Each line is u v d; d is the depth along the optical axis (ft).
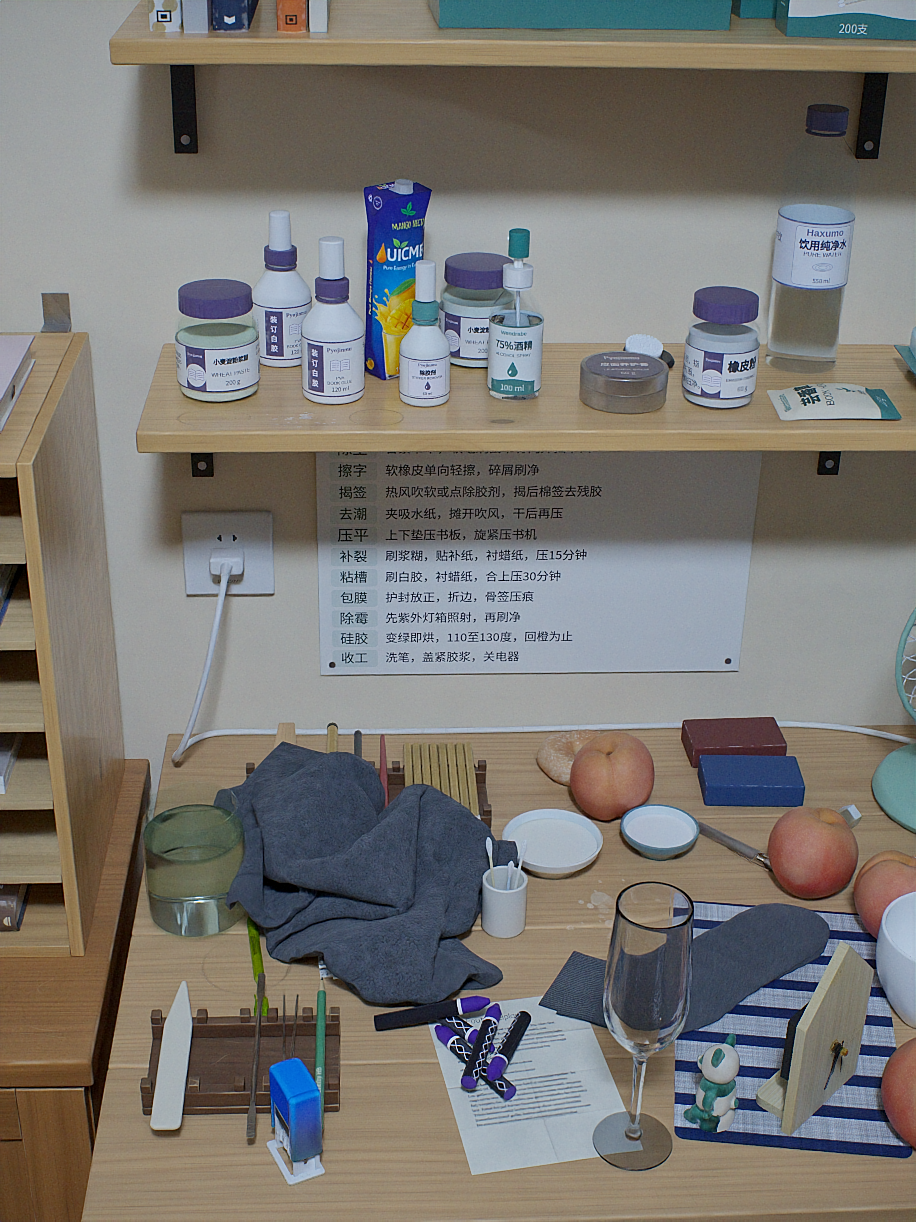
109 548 5.352
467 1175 3.963
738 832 5.211
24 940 4.782
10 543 4.251
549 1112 4.145
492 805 5.318
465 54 4.008
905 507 5.426
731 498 5.363
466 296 4.872
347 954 4.437
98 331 5.022
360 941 4.471
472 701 5.680
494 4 4.123
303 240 4.927
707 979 4.566
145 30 4.055
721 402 4.603
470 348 4.820
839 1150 4.039
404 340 4.555
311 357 4.548
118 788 5.486
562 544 5.408
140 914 4.803
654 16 4.168
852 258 5.034
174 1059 4.163
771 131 4.846
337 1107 4.126
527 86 4.754
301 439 4.443
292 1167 3.974
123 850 5.238
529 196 4.900
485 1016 4.342
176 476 5.250
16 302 4.967
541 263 4.995
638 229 4.962
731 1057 4.026
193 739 5.585
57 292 4.960
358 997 4.511
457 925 4.621
